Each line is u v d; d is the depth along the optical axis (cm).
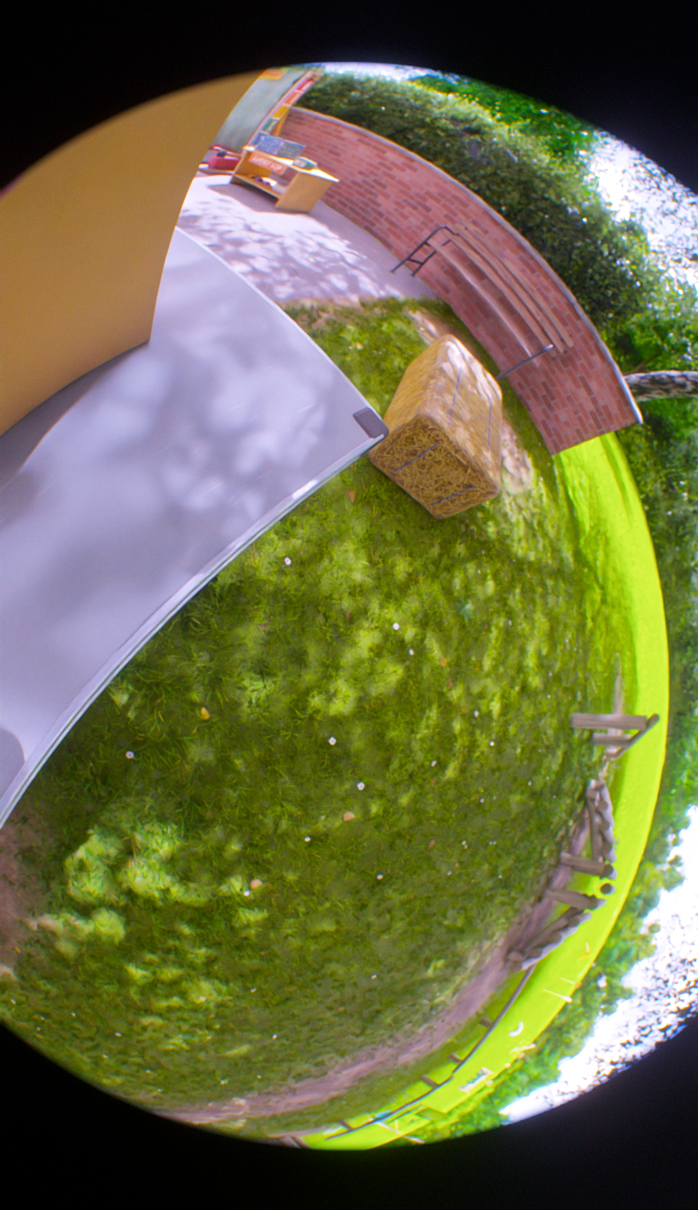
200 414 15.0
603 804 207.7
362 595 106.8
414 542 124.5
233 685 79.9
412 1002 92.0
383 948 90.1
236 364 16.5
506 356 220.7
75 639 10.8
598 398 192.5
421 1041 88.1
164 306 13.6
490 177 82.3
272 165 74.0
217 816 71.0
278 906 73.3
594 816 212.1
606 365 165.1
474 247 139.1
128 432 12.7
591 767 248.9
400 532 120.9
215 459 15.3
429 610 124.1
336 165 107.0
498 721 144.5
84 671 10.8
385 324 144.4
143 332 12.1
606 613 316.7
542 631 184.9
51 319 6.0
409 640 116.0
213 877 65.8
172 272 13.8
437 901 109.9
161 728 67.8
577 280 138.6
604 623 304.0
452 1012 109.4
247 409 16.7
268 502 16.8
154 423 13.5
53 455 10.4
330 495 105.0
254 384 17.1
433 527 132.7
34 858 38.5
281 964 67.0
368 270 152.3
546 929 156.0
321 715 92.7
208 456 15.1
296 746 86.9
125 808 58.2
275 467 17.3
